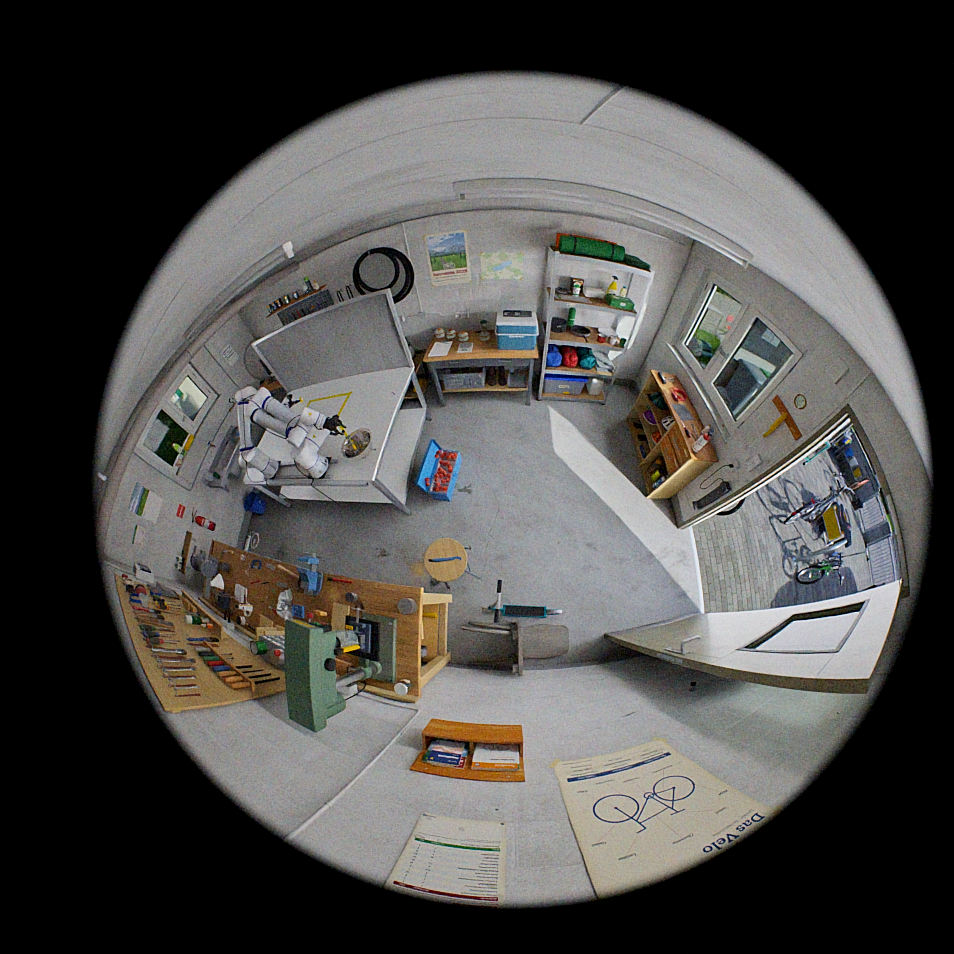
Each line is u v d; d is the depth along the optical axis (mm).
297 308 1651
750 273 738
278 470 1577
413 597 1153
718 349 1451
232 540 1791
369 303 1402
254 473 1566
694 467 1746
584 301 1747
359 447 1653
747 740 238
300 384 2030
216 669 305
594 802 245
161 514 702
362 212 518
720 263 966
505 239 1468
